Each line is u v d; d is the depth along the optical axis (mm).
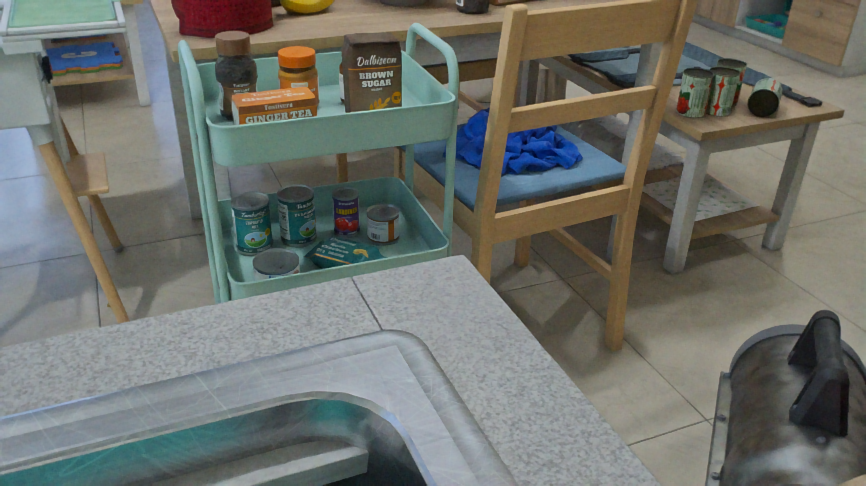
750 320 1983
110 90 3351
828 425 1127
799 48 3876
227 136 1160
